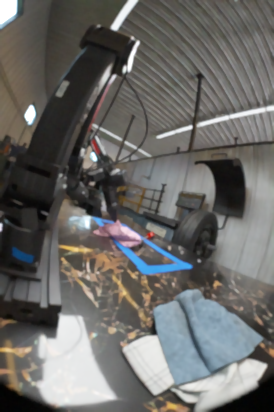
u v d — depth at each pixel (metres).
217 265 0.482
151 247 0.569
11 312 0.067
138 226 1.050
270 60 1.168
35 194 0.136
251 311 0.149
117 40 0.136
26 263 0.114
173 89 3.437
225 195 1.425
